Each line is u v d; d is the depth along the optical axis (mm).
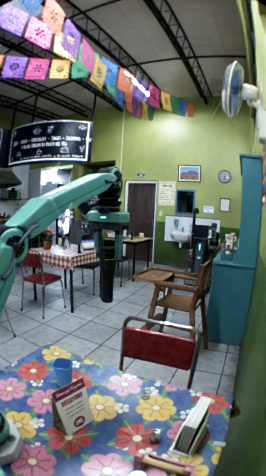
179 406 657
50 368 819
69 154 4828
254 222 2111
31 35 1388
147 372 1916
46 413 581
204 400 534
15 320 2638
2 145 4795
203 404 518
